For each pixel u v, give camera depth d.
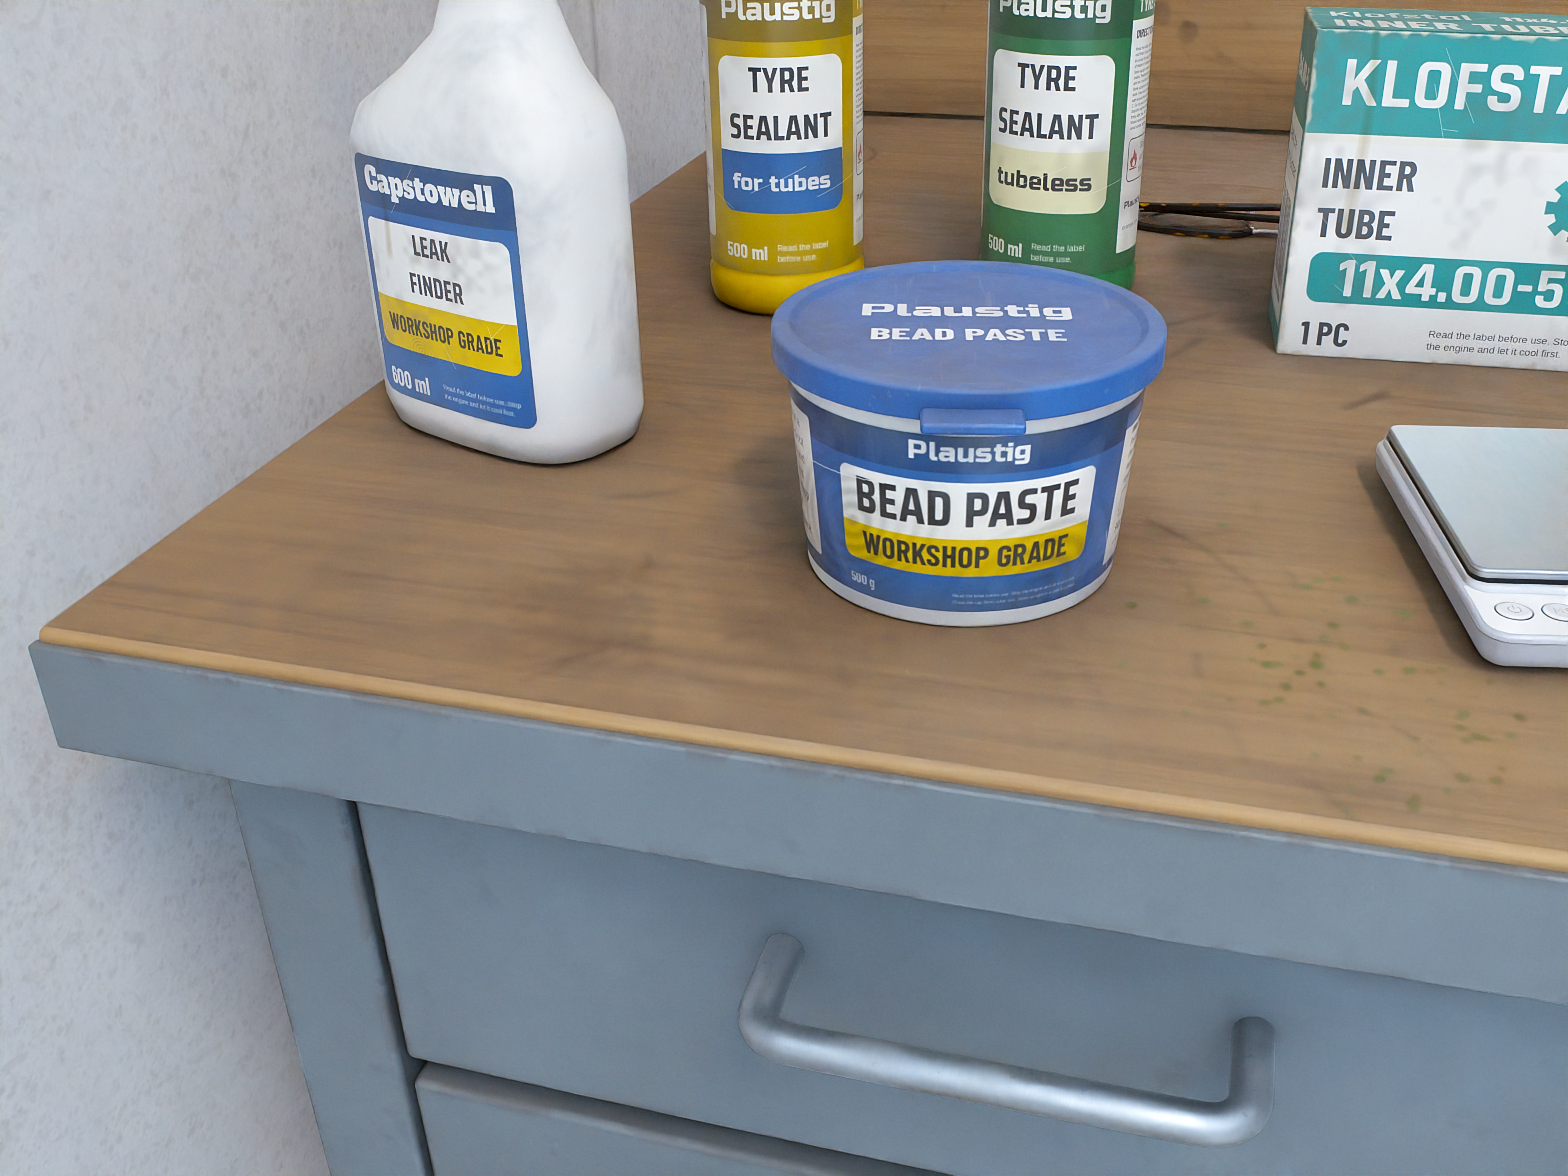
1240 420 0.550
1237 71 0.938
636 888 0.476
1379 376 0.585
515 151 0.470
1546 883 0.334
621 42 0.917
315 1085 0.572
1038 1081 0.414
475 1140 0.563
